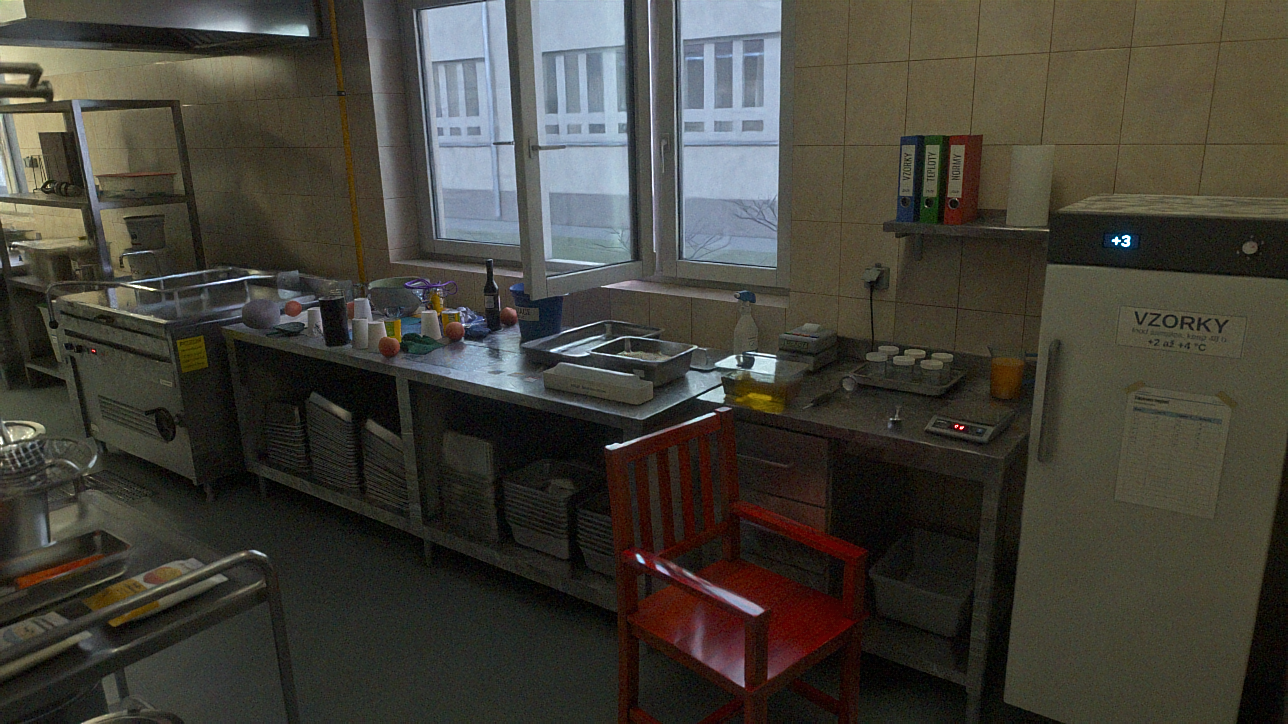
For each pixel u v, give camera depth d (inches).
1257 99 91.99
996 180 109.17
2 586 68.16
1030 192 100.38
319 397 149.83
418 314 164.70
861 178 119.39
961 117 109.89
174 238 236.78
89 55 241.58
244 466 168.53
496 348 138.52
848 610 92.19
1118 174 101.14
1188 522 82.63
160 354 157.86
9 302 240.70
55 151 226.18
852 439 97.18
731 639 89.31
